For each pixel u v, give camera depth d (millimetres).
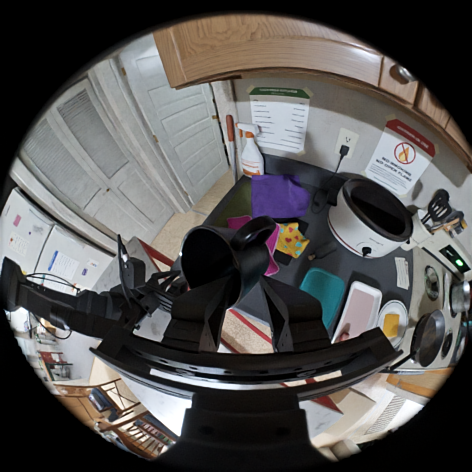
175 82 138
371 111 186
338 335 308
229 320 1173
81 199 675
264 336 909
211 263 185
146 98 551
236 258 107
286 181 598
